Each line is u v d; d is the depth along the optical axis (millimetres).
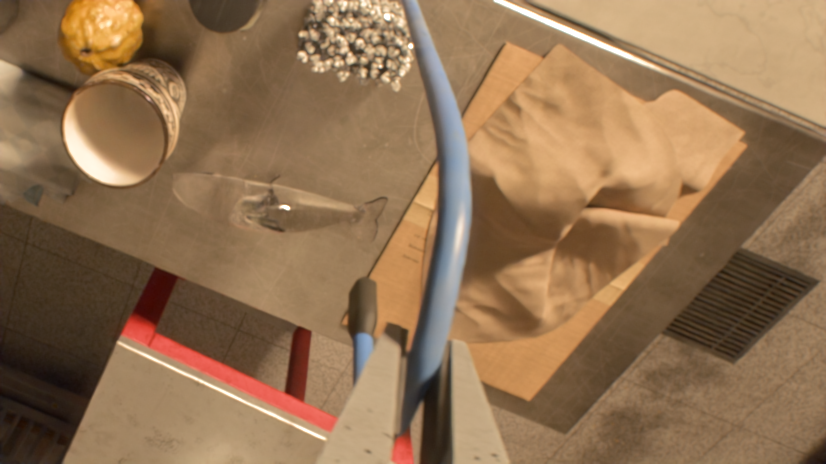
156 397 821
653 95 552
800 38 514
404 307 688
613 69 548
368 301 265
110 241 717
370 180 632
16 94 630
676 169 551
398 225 647
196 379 796
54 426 1820
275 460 837
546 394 713
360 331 253
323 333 726
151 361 794
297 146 628
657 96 552
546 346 681
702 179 556
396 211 642
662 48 534
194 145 646
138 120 630
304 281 699
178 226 693
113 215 701
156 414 835
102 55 551
